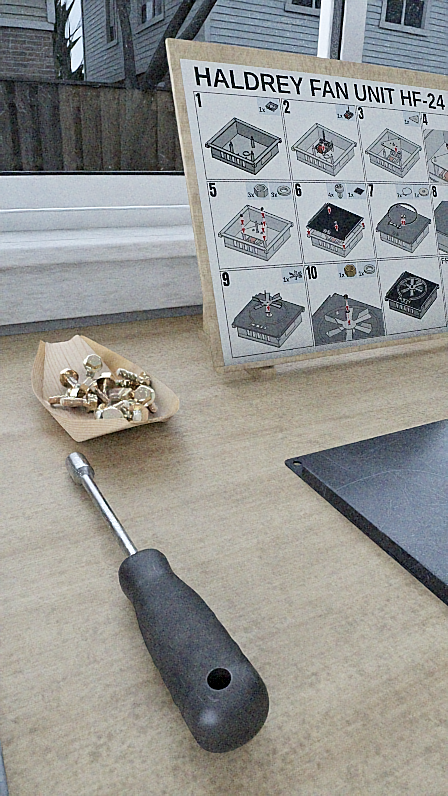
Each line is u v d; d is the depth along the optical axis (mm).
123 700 223
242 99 546
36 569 292
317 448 423
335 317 597
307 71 580
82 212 743
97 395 472
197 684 199
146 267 696
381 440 434
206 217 530
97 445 418
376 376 566
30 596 274
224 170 538
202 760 201
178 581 251
